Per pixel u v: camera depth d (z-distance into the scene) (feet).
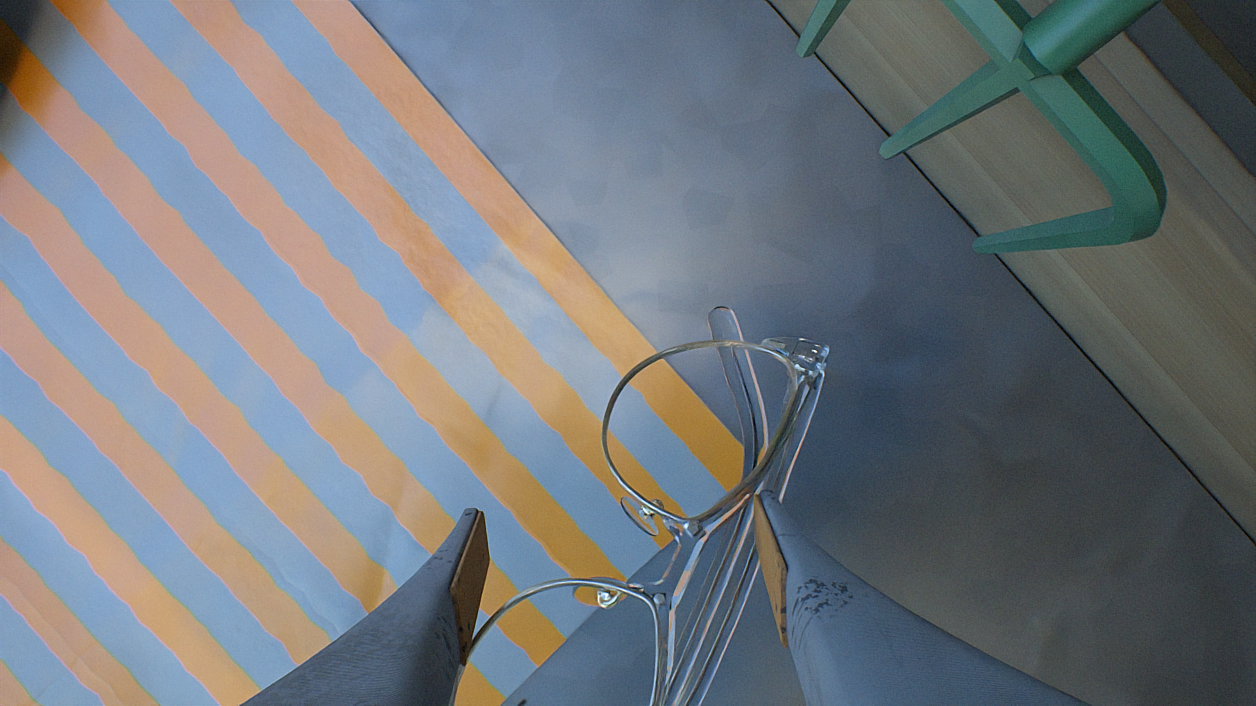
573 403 1.053
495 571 1.057
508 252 1.045
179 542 1.066
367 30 1.034
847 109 1.039
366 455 1.058
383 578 1.065
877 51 0.908
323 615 1.065
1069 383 1.046
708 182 1.045
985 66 0.508
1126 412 1.045
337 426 1.055
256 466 1.060
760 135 1.042
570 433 1.054
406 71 1.038
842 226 1.044
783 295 1.048
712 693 1.067
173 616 1.073
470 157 1.045
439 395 1.053
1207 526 1.048
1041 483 1.050
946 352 1.047
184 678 1.075
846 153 1.041
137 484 1.066
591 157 1.047
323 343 1.054
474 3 1.043
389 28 1.046
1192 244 0.705
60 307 1.048
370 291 1.050
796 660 0.525
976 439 1.050
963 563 1.055
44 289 1.051
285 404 1.057
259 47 1.043
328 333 1.054
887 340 1.048
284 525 1.063
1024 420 1.048
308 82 1.038
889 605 0.486
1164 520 1.049
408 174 1.047
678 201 1.047
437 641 0.507
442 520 1.058
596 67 1.043
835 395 1.051
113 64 1.043
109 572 1.072
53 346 1.051
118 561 1.071
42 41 1.044
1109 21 0.417
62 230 1.057
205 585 1.070
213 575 1.069
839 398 1.051
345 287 1.051
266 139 1.042
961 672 0.423
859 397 1.051
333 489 1.062
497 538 1.057
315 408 1.054
